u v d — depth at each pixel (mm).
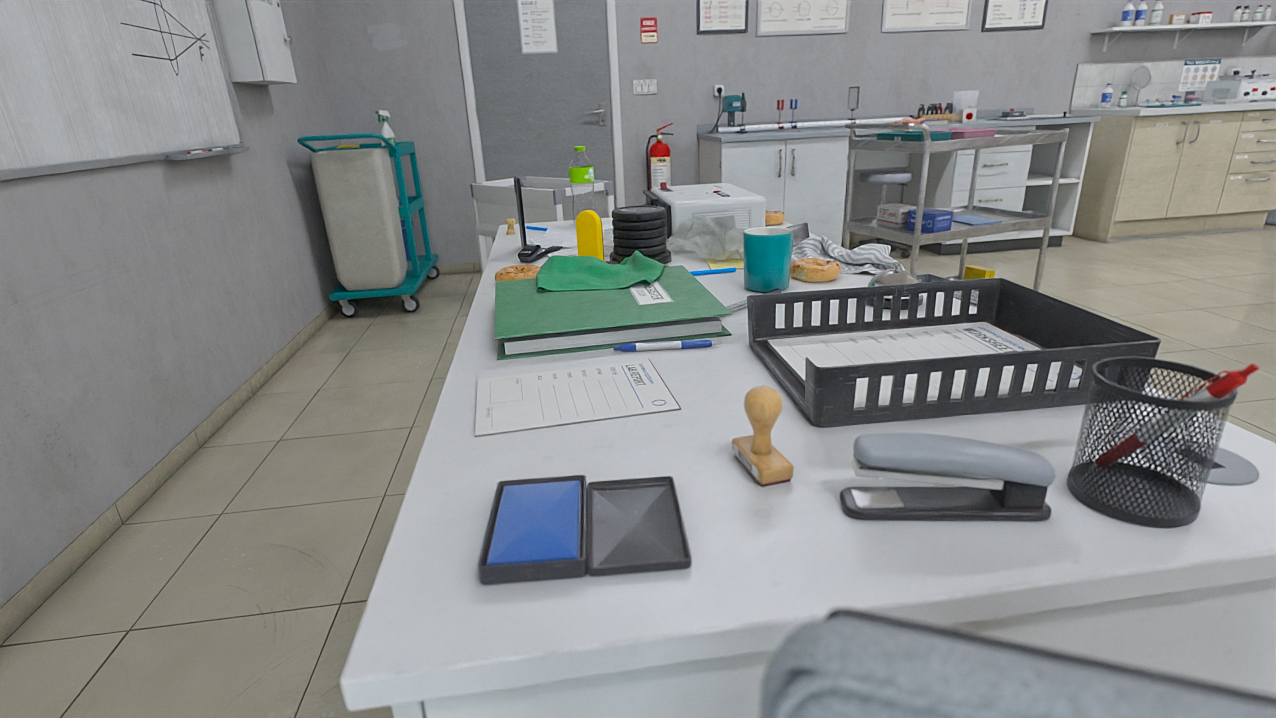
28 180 1646
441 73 4167
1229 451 553
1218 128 4395
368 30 4030
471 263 4609
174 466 2128
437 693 383
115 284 1936
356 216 3447
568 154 4447
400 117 4225
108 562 1703
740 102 4183
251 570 1646
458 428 663
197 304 2367
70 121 1789
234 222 2700
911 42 4488
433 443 635
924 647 190
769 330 852
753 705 436
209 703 1273
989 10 4476
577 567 439
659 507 512
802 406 655
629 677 412
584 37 4207
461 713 404
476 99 4250
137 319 2022
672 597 422
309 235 3523
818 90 4518
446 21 4069
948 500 495
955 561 442
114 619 1503
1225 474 521
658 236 1285
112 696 1299
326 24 3989
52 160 1711
